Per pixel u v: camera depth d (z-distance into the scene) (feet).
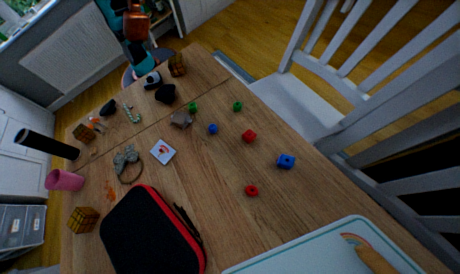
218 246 1.072
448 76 0.693
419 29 3.219
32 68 6.192
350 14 1.452
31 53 5.790
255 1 5.628
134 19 1.245
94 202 1.665
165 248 0.955
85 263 1.413
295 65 3.979
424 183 0.996
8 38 5.847
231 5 6.096
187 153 1.467
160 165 1.530
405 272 0.737
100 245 1.428
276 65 4.197
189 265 0.873
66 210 1.778
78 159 2.076
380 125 0.999
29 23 5.341
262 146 1.229
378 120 0.997
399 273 0.689
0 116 5.538
